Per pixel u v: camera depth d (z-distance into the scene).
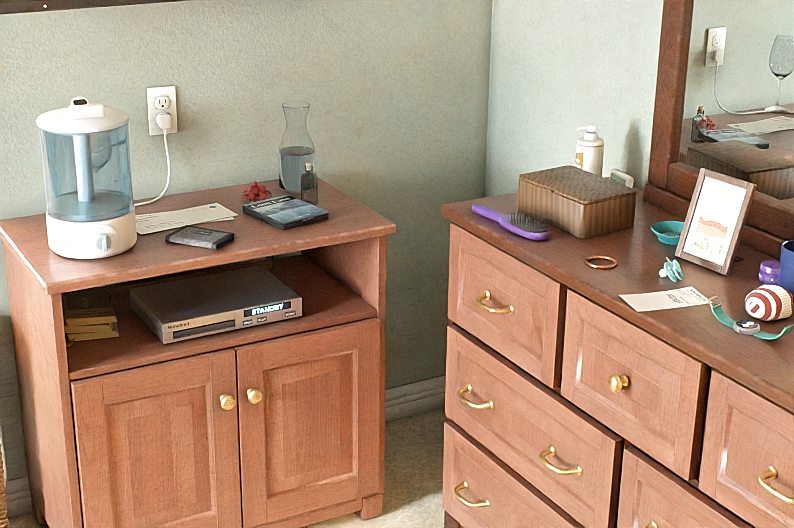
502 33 3.349
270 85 3.122
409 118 3.352
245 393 2.820
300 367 2.879
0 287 2.949
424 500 3.236
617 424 2.349
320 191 3.084
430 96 3.362
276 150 3.189
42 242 2.727
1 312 2.970
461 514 2.945
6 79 2.801
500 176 3.475
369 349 2.949
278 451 2.921
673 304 2.270
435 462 3.416
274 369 2.847
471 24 3.352
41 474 2.947
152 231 2.791
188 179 3.095
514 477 2.713
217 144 3.103
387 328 3.541
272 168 3.199
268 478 2.937
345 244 3.041
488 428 2.778
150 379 2.690
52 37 2.821
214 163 3.116
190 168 3.089
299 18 3.102
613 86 2.981
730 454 2.097
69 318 2.743
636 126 2.932
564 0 3.090
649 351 2.229
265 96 3.125
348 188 3.329
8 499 3.121
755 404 2.014
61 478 2.751
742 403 2.040
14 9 2.658
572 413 2.473
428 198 3.466
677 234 2.596
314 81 3.178
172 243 2.731
